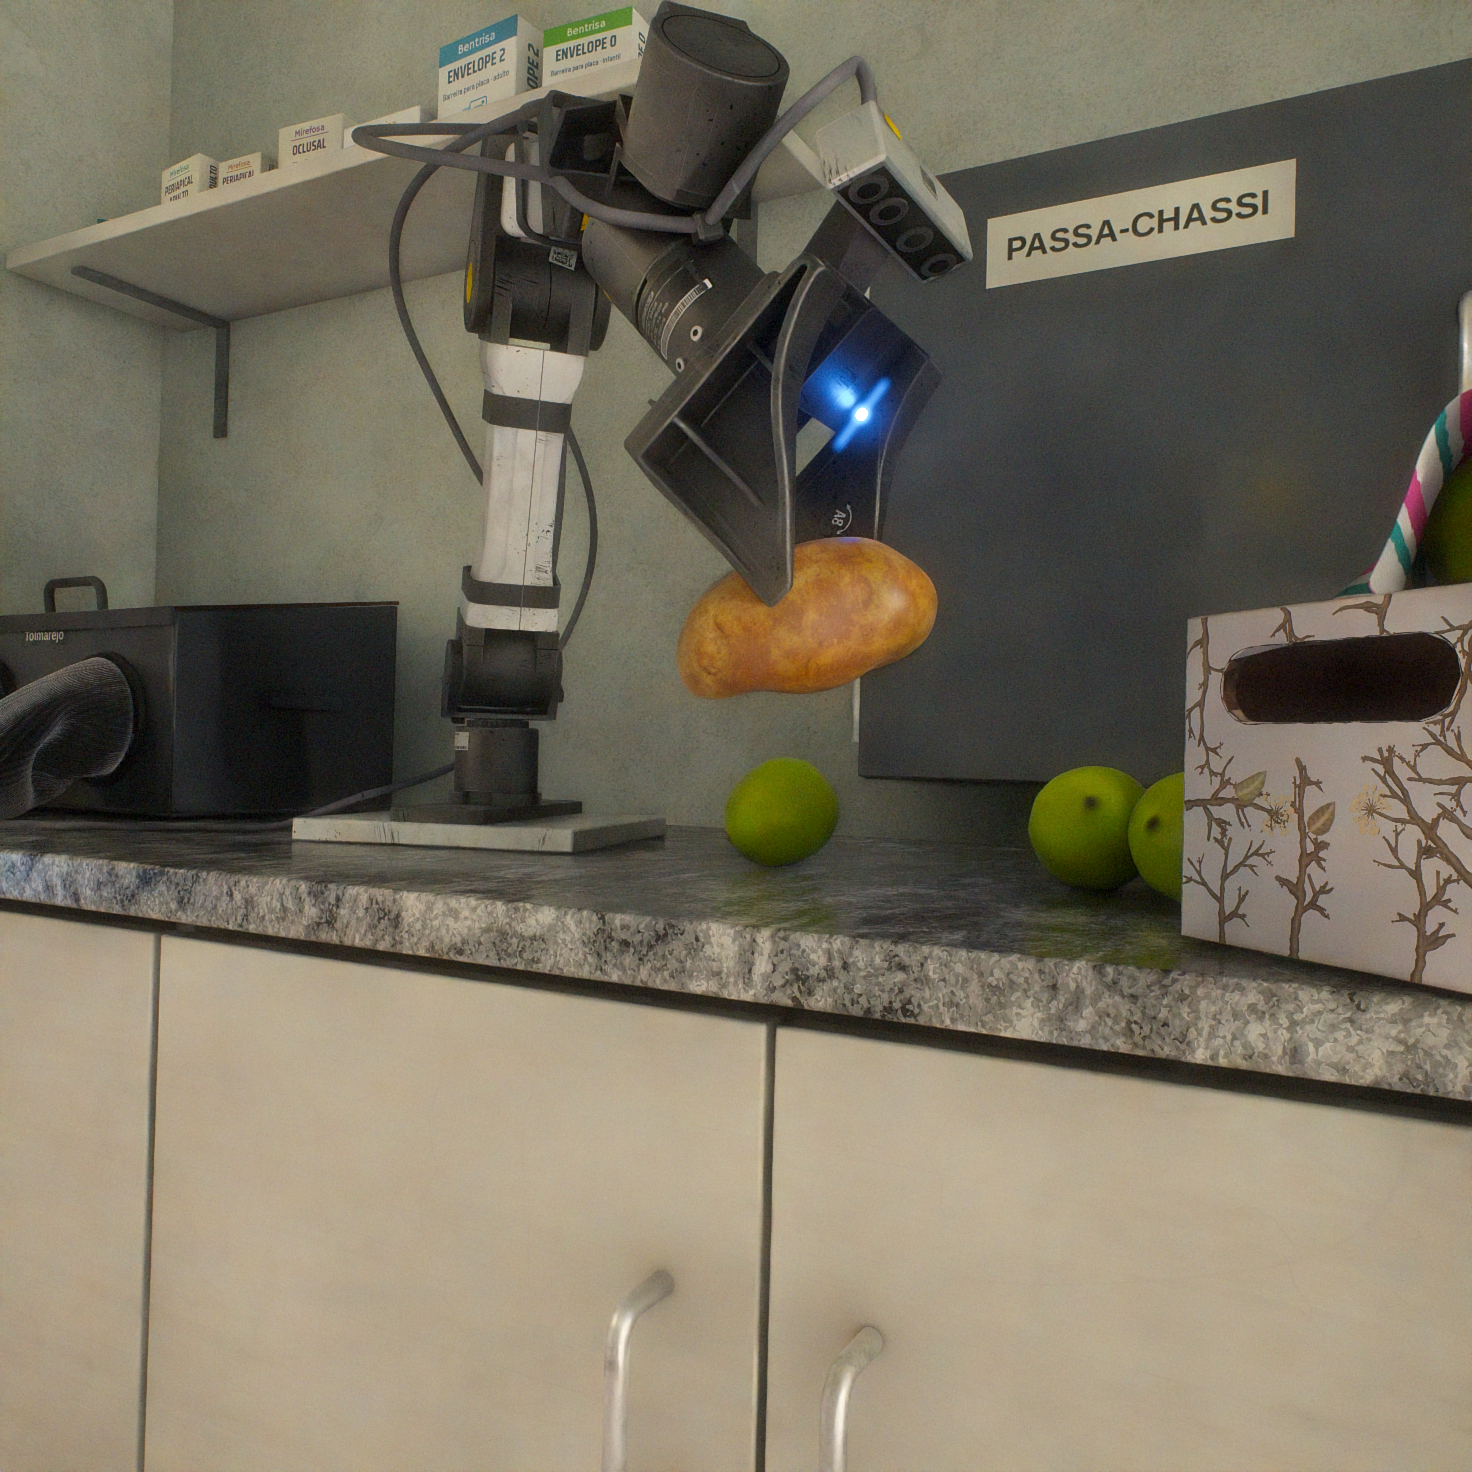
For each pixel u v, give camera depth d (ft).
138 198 4.887
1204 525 2.550
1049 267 2.722
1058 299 2.712
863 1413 1.505
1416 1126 1.223
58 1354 2.298
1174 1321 1.330
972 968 1.411
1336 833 1.303
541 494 2.730
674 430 1.495
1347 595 1.541
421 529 4.270
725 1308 1.603
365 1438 1.910
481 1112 1.812
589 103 1.790
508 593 2.775
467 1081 1.827
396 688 4.309
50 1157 2.325
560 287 2.579
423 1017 1.873
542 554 2.778
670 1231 1.647
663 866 2.348
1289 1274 1.276
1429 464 1.301
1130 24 3.120
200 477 4.856
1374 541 2.394
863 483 1.679
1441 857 1.190
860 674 1.550
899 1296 1.486
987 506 2.779
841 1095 1.530
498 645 2.830
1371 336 2.406
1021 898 1.957
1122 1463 1.353
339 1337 1.943
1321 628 1.328
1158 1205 1.342
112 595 4.814
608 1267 1.695
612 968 1.657
